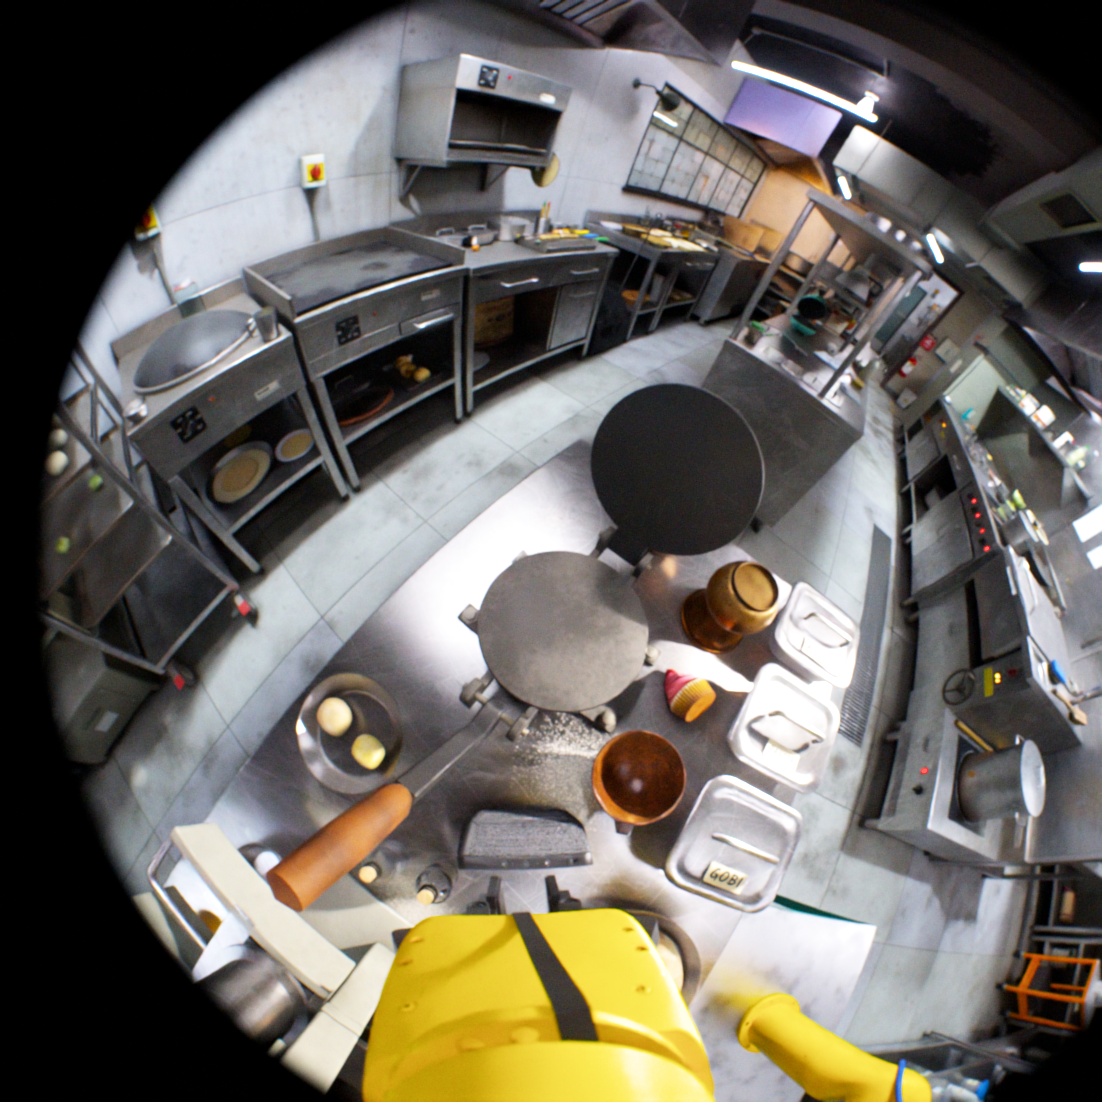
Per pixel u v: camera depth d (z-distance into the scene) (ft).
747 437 1.287
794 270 12.068
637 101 3.956
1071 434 6.037
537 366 6.984
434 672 1.371
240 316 1.640
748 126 5.789
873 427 12.447
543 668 1.397
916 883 4.057
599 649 1.523
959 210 5.172
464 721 1.325
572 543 1.944
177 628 1.845
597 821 1.308
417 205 3.228
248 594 2.912
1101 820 2.116
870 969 3.047
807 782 1.483
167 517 1.570
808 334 5.963
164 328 1.235
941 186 4.940
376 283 2.586
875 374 18.267
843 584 6.881
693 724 1.682
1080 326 3.654
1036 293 5.431
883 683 6.000
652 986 0.206
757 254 11.665
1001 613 4.274
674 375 8.593
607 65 2.786
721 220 11.013
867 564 7.554
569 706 1.359
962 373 9.729
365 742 1.031
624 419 1.413
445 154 2.210
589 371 7.471
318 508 3.858
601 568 1.720
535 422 6.110
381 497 4.356
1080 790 2.705
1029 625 3.566
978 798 3.255
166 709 1.723
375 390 3.917
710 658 1.896
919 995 2.782
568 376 7.129
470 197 3.828
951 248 6.598
